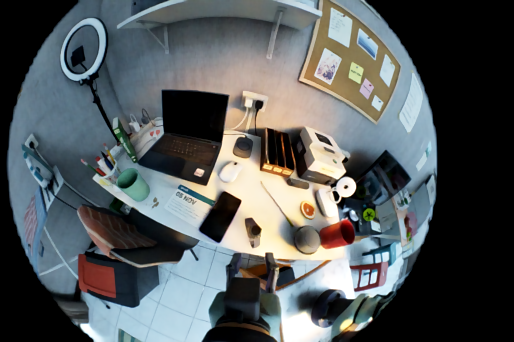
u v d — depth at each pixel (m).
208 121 0.461
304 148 0.438
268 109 0.517
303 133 0.467
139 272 0.413
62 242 0.272
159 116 0.730
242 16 0.236
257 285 0.053
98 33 0.154
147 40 0.352
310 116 0.464
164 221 0.295
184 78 0.500
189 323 0.394
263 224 0.314
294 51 0.294
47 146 0.224
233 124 0.639
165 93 0.427
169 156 0.440
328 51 0.227
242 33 0.300
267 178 0.429
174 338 0.260
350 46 0.159
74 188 0.458
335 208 0.315
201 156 0.455
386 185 0.329
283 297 0.216
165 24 0.284
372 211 0.425
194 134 0.507
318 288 0.212
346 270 0.225
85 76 0.267
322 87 0.339
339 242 0.198
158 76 0.510
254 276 0.452
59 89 0.200
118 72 0.501
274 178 0.431
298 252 0.254
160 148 0.468
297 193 0.391
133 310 0.354
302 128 0.524
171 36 0.340
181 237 0.499
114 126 0.295
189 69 0.460
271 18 0.205
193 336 0.307
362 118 0.335
